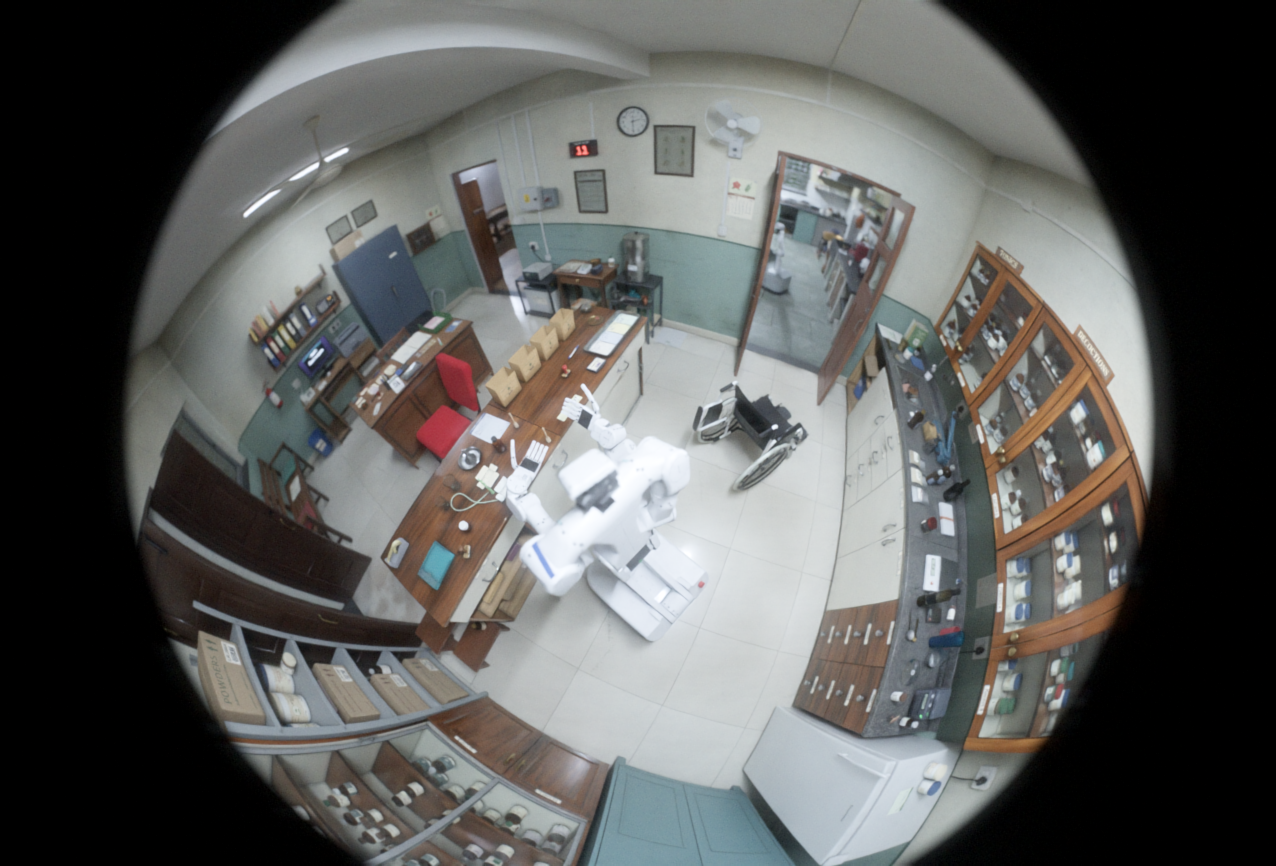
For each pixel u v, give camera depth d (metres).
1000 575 0.423
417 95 0.792
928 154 0.759
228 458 0.916
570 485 0.628
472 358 2.605
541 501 1.537
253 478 1.171
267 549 0.758
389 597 1.611
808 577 1.737
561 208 2.615
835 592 1.512
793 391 2.762
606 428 1.124
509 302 3.964
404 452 2.119
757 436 1.829
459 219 3.136
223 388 0.867
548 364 1.733
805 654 1.405
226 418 0.954
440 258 3.447
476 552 1.082
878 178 1.186
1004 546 0.462
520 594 1.674
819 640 1.371
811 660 1.311
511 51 0.487
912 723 0.398
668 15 0.464
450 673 1.249
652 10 0.420
